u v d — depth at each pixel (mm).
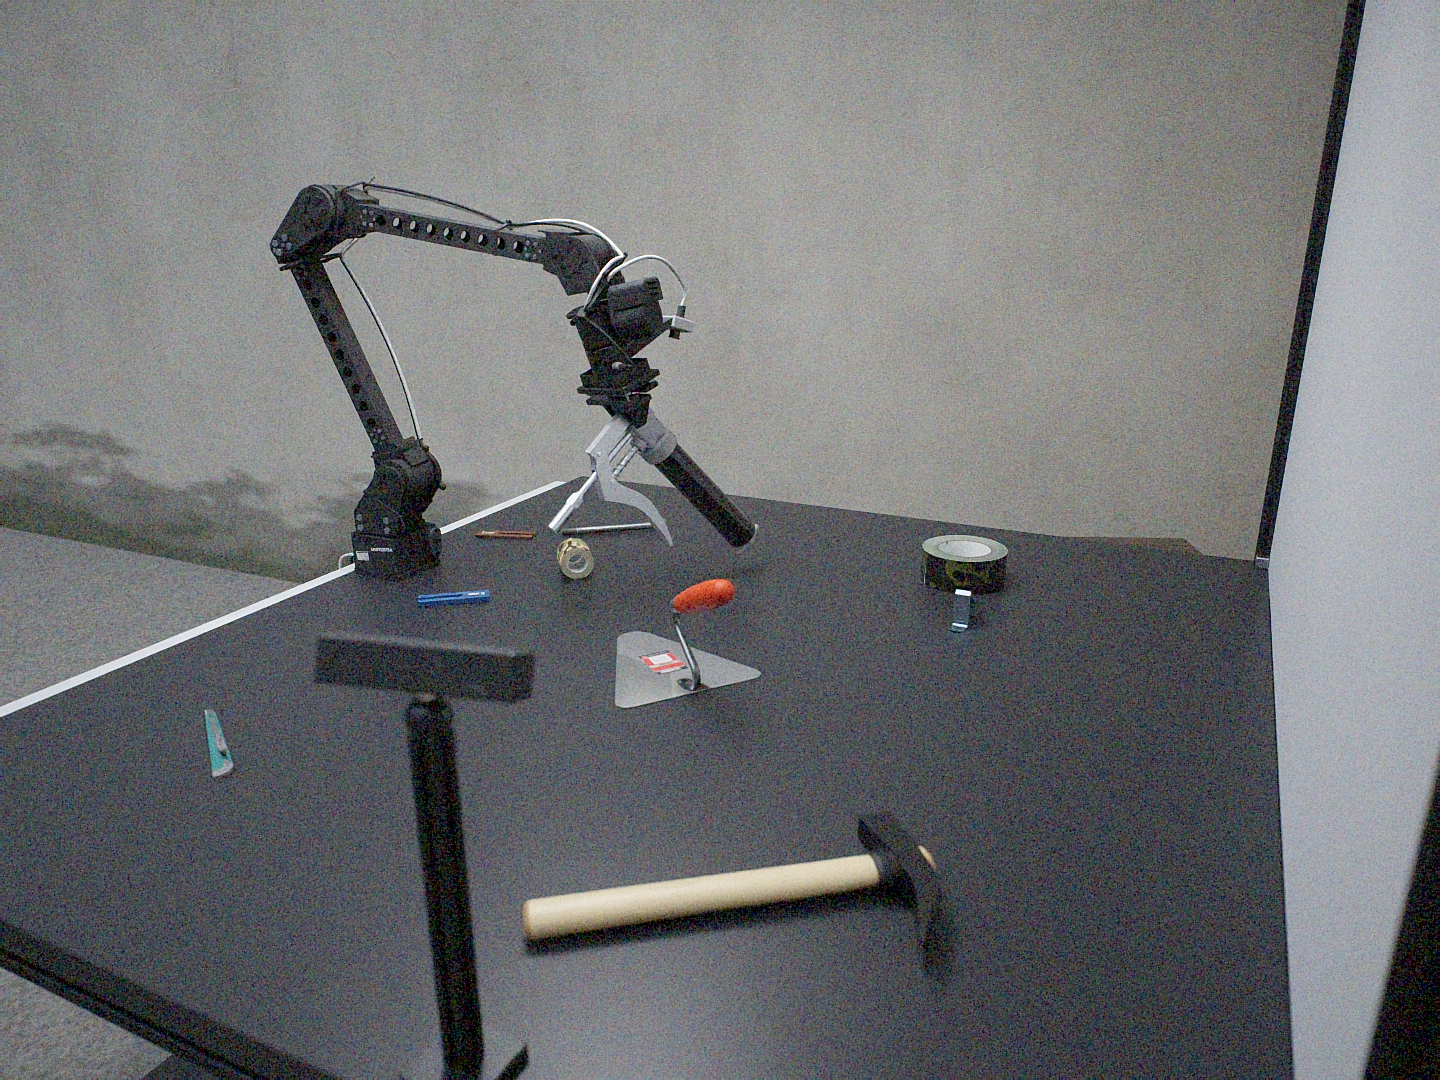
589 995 747
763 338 2722
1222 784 1012
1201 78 2152
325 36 3017
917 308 2532
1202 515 2397
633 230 2787
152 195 3486
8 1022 1734
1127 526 2474
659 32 2601
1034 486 2539
